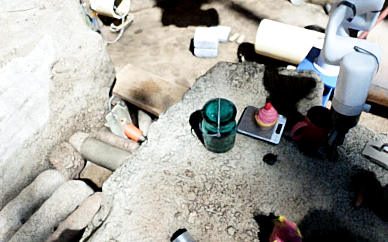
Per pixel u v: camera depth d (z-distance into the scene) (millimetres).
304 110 905
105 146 1420
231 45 2679
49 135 1341
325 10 3095
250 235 652
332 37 644
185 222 661
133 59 2607
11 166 1209
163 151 823
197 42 2466
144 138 1633
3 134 1154
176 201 674
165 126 882
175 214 658
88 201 1188
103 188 751
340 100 623
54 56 1260
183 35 2830
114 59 2620
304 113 896
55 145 1372
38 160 1313
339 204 688
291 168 768
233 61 2521
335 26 654
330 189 718
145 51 2680
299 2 3152
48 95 1304
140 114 1726
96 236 624
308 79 900
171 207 664
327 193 711
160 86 1698
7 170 1195
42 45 1213
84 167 1534
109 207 728
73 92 1403
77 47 1307
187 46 2703
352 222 653
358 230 637
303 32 2090
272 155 782
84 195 1275
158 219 646
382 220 648
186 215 670
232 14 3068
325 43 651
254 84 967
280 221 611
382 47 1676
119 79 1754
